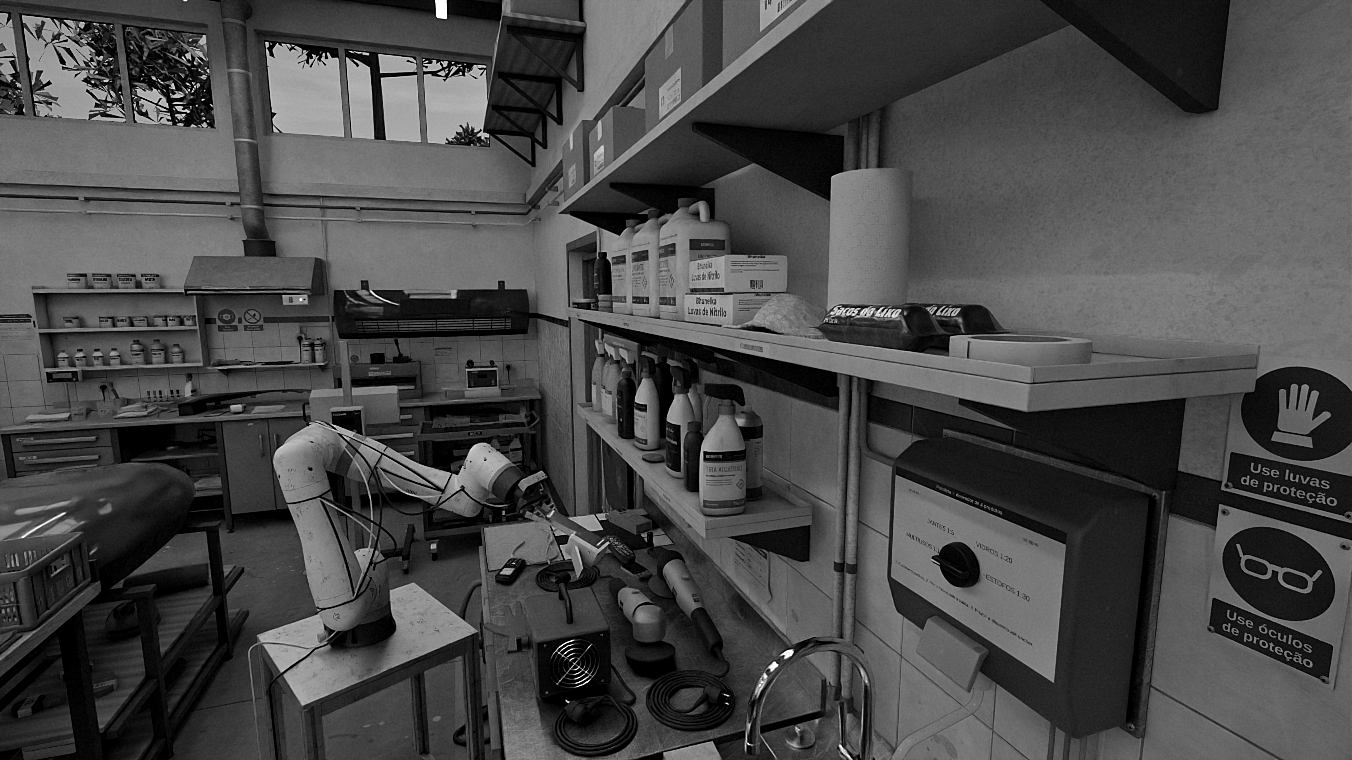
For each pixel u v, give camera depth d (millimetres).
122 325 4766
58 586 1780
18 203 4565
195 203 4858
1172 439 642
